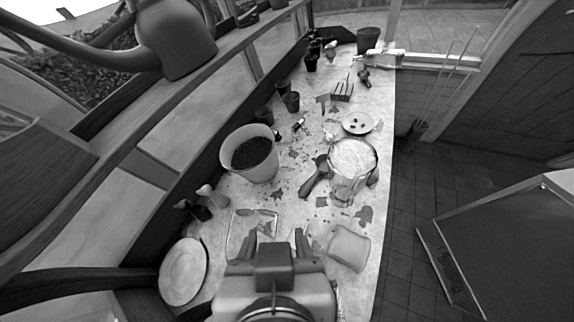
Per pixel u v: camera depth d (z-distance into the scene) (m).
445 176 1.128
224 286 0.108
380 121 0.509
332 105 0.613
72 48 0.151
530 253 0.369
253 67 0.706
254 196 0.453
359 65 0.753
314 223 0.372
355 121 0.520
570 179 0.303
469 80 0.821
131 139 0.196
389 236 1.003
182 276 0.359
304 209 0.398
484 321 0.638
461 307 0.633
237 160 0.449
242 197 0.460
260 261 0.111
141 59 0.219
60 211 0.138
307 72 0.823
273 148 0.401
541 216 0.338
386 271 0.894
